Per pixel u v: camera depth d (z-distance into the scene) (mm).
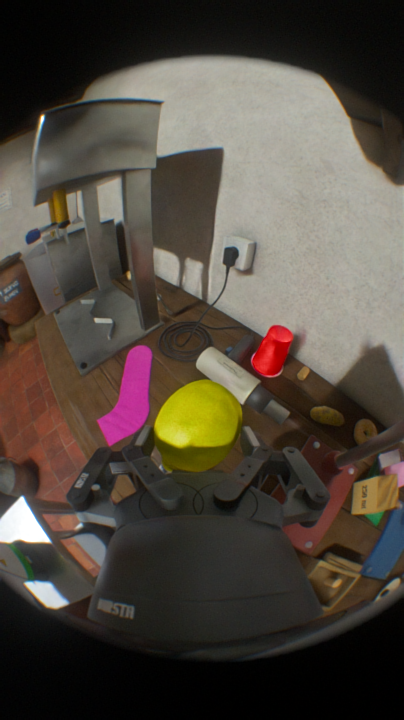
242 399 409
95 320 570
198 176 395
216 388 167
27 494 622
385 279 265
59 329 563
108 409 404
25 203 952
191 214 510
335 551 201
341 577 135
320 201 266
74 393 416
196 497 80
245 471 94
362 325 361
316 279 389
